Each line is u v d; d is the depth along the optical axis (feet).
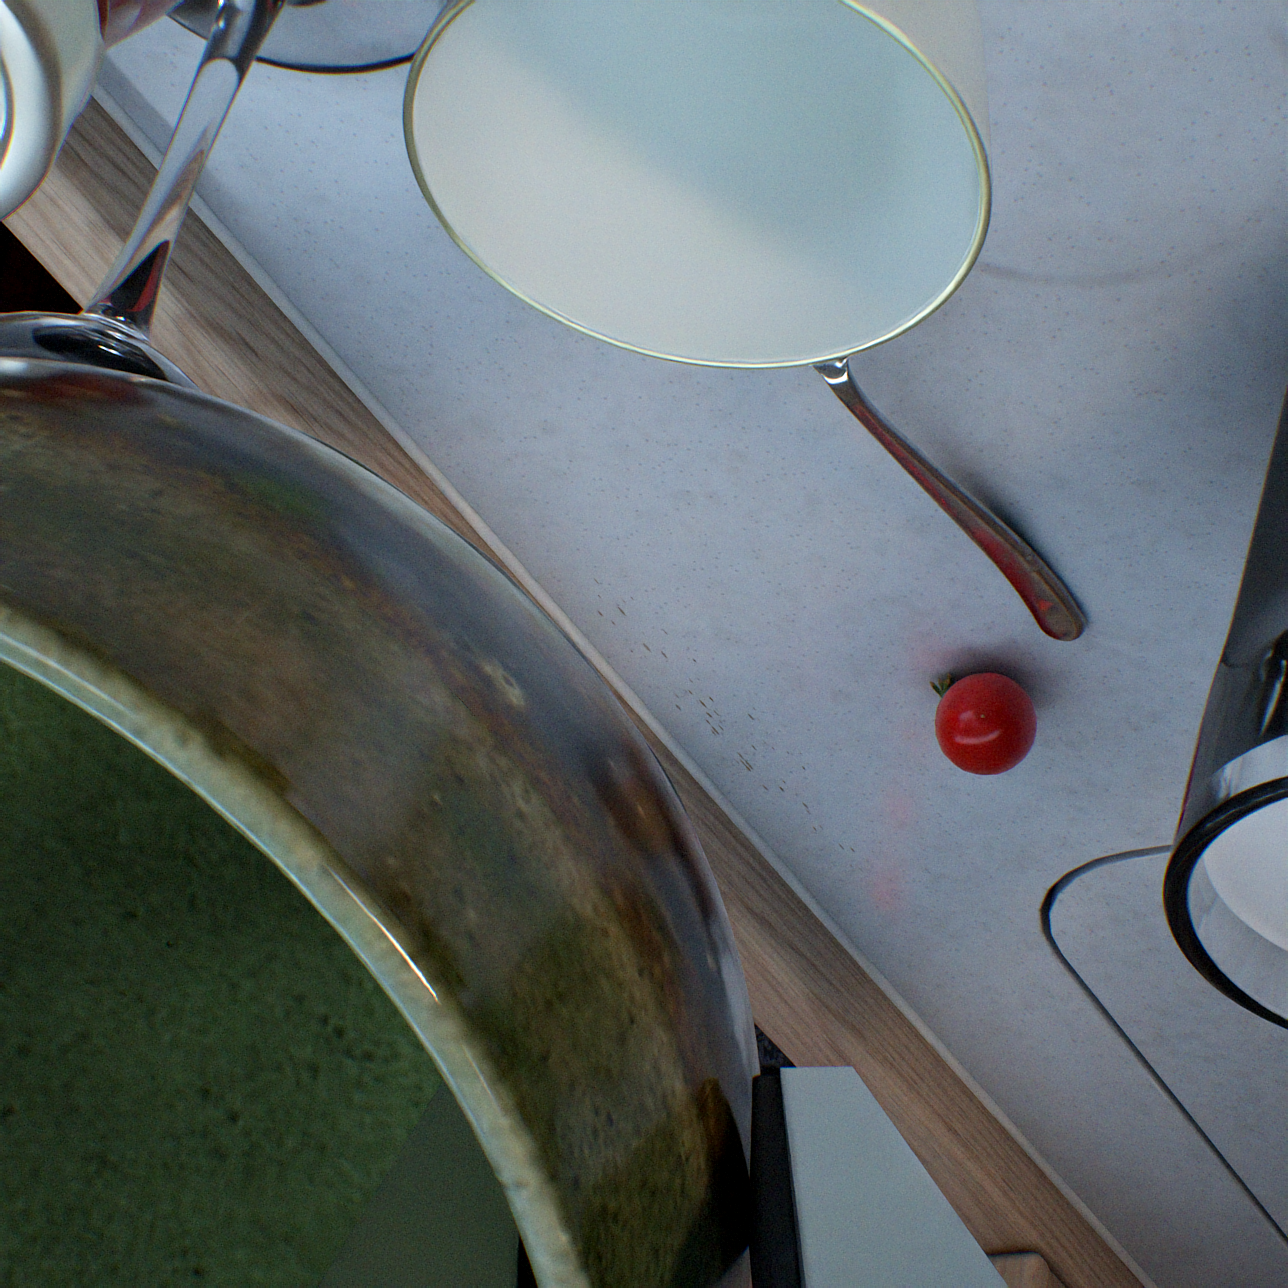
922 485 1.915
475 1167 0.713
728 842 2.287
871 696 2.151
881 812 2.261
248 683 0.664
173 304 1.865
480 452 2.023
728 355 1.559
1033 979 2.402
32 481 0.697
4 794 0.902
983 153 1.410
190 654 0.661
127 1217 0.940
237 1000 0.908
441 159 1.505
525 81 1.560
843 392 1.837
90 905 0.911
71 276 1.858
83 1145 0.939
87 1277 0.947
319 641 0.690
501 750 0.711
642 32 1.611
